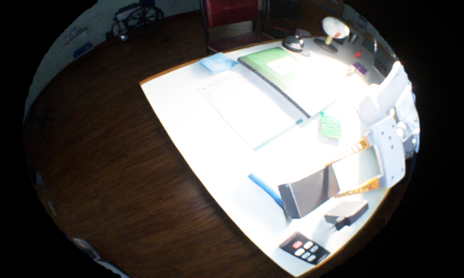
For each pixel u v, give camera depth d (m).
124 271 0.533
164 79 0.382
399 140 0.131
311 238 0.216
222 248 0.772
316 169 0.207
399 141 0.131
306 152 0.299
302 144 0.307
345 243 0.190
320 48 0.488
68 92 1.365
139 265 0.633
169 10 1.842
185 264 0.693
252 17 0.800
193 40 1.672
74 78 1.484
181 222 0.854
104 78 1.413
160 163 1.026
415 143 0.069
